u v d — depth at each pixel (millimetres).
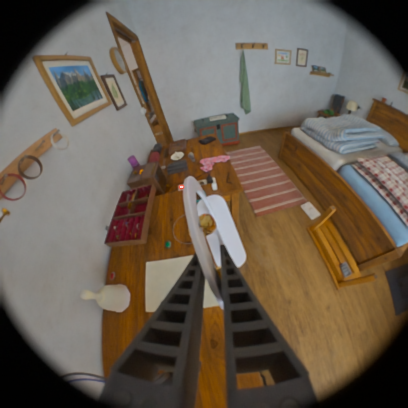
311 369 452
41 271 194
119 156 709
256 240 1250
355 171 896
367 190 762
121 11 582
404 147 963
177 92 1866
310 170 1380
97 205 482
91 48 390
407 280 468
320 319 688
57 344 133
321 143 1230
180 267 402
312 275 930
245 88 1871
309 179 1437
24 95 153
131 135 891
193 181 133
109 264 432
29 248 181
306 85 1894
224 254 82
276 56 1496
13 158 159
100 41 444
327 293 799
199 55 1461
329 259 925
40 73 177
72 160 375
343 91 1731
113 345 244
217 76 1753
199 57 1486
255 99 2122
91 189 462
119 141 723
